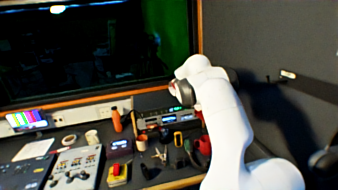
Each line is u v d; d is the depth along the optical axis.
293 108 0.645
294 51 0.601
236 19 0.899
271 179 0.376
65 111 1.382
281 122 0.716
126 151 1.102
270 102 0.759
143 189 0.870
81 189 0.873
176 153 1.086
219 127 0.426
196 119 1.280
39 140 1.384
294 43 0.595
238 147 0.394
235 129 0.409
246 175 0.377
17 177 0.972
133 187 0.887
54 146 1.289
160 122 1.229
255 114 0.881
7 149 1.319
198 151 1.081
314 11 0.515
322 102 0.536
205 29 1.306
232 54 0.997
